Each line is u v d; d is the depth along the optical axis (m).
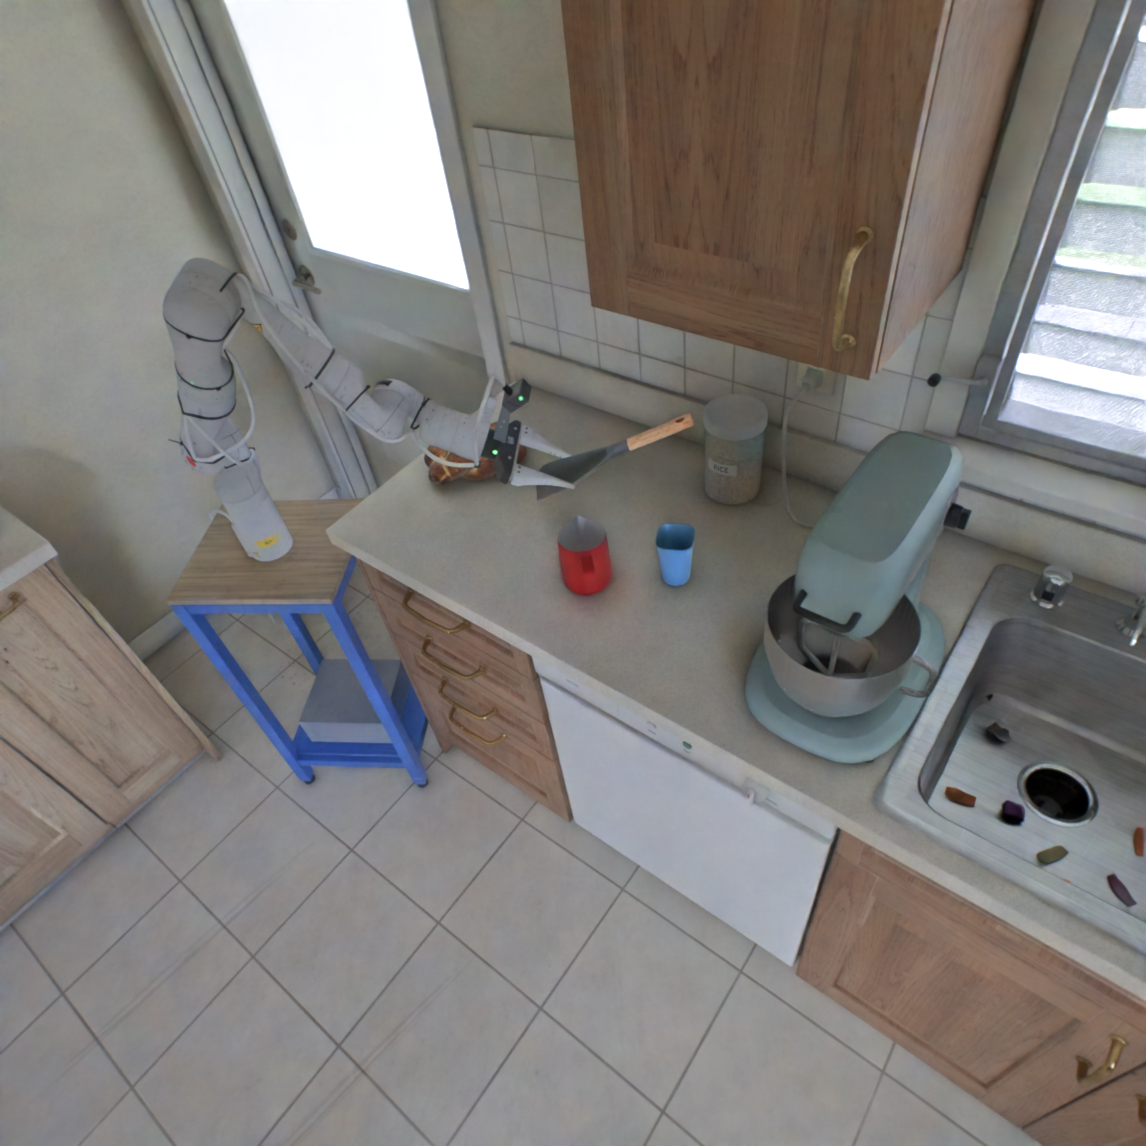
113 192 2.045
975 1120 1.540
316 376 1.223
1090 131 0.939
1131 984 0.897
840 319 0.870
